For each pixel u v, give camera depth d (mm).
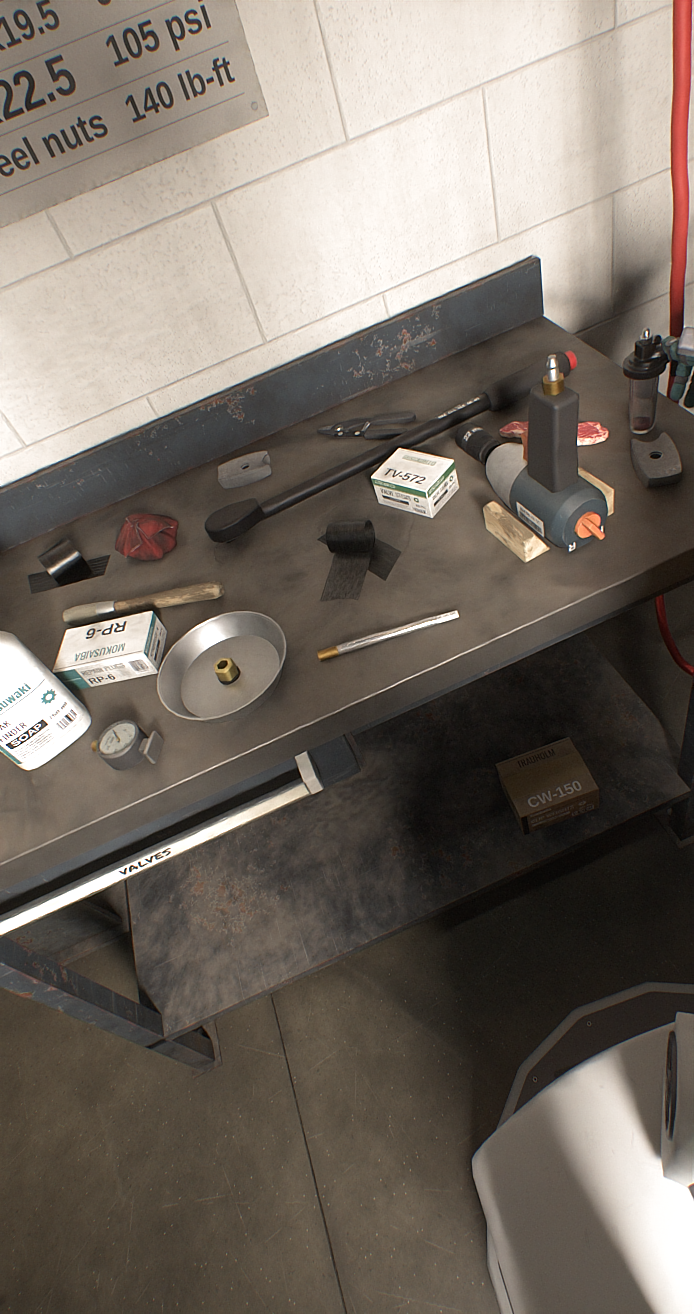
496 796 1354
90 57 795
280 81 869
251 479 1044
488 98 956
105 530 1072
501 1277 895
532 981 1334
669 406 907
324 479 958
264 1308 1130
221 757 728
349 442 1051
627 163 1077
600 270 1181
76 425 1067
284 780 830
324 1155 1242
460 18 887
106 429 1087
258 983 1243
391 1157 1215
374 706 743
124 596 951
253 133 896
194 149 887
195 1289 1169
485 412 1008
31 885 804
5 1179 1353
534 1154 499
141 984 1298
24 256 903
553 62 953
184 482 1102
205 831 777
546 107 987
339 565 873
